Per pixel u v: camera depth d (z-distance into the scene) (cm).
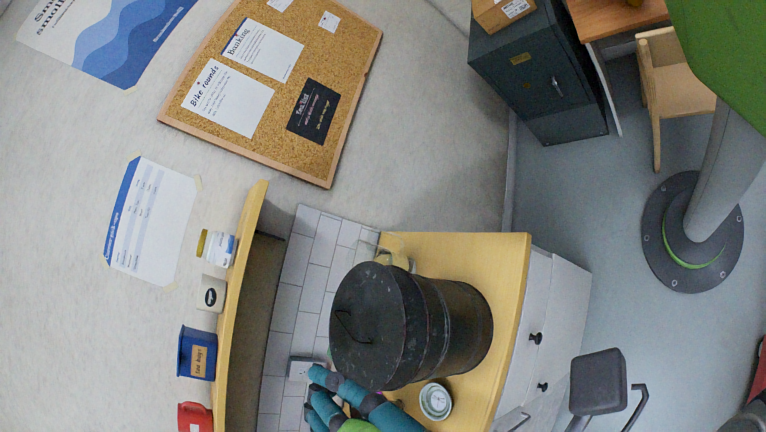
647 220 83.4
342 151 85.8
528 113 120.5
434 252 68.2
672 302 65.2
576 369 7.7
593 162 117.2
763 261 30.6
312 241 75.7
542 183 139.8
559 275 63.2
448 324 40.3
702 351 44.3
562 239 120.1
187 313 51.3
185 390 45.3
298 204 74.4
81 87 33.0
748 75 7.9
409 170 103.2
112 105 40.9
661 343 62.2
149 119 48.7
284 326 67.0
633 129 100.9
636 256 86.3
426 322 36.8
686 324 56.0
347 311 45.9
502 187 146.9
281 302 67.6
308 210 75.9
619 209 99.6
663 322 65.4
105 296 36.6
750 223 40.5
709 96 42.7
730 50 8.9
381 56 99.7
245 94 64.8
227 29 60.6
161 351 44.1
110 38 37.1
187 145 55.9
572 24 99.6
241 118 64.1
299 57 75.8
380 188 93.9
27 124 19.7
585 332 93.2
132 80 44.3
